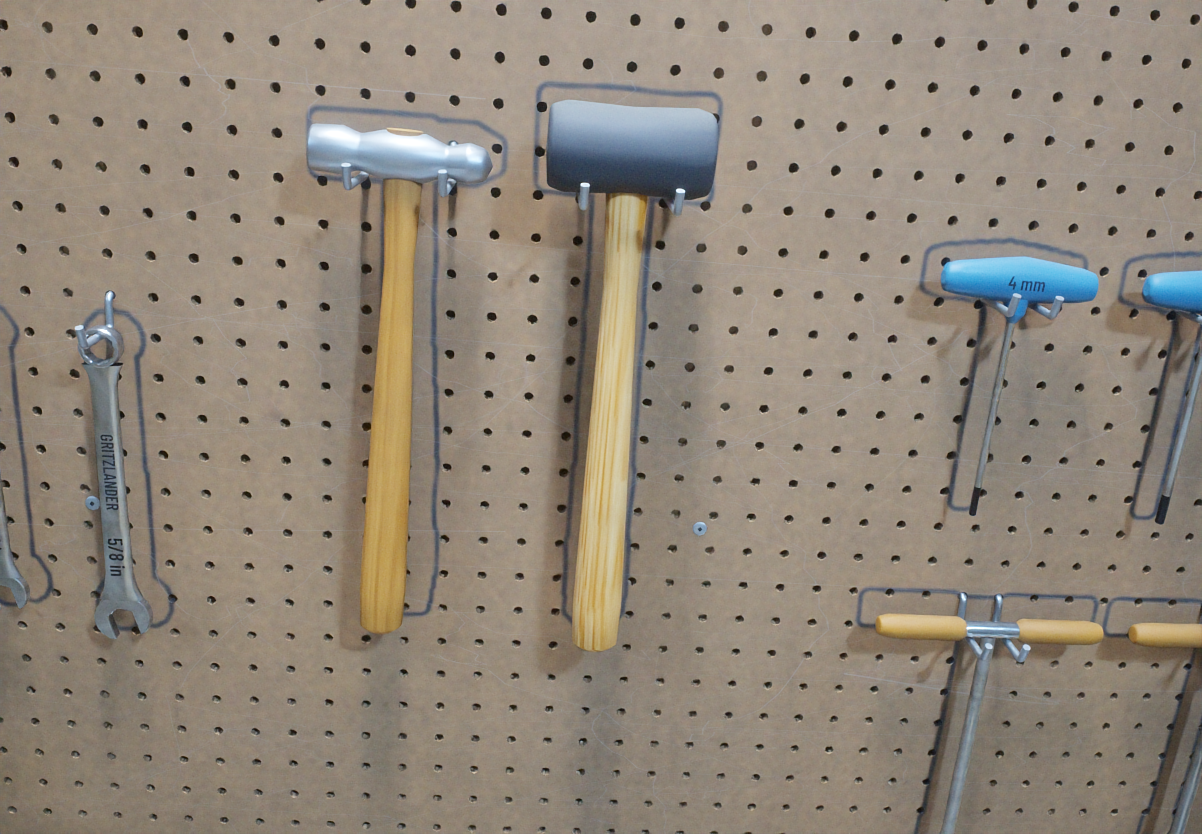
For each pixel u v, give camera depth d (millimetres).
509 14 581
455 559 681
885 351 650
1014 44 597
